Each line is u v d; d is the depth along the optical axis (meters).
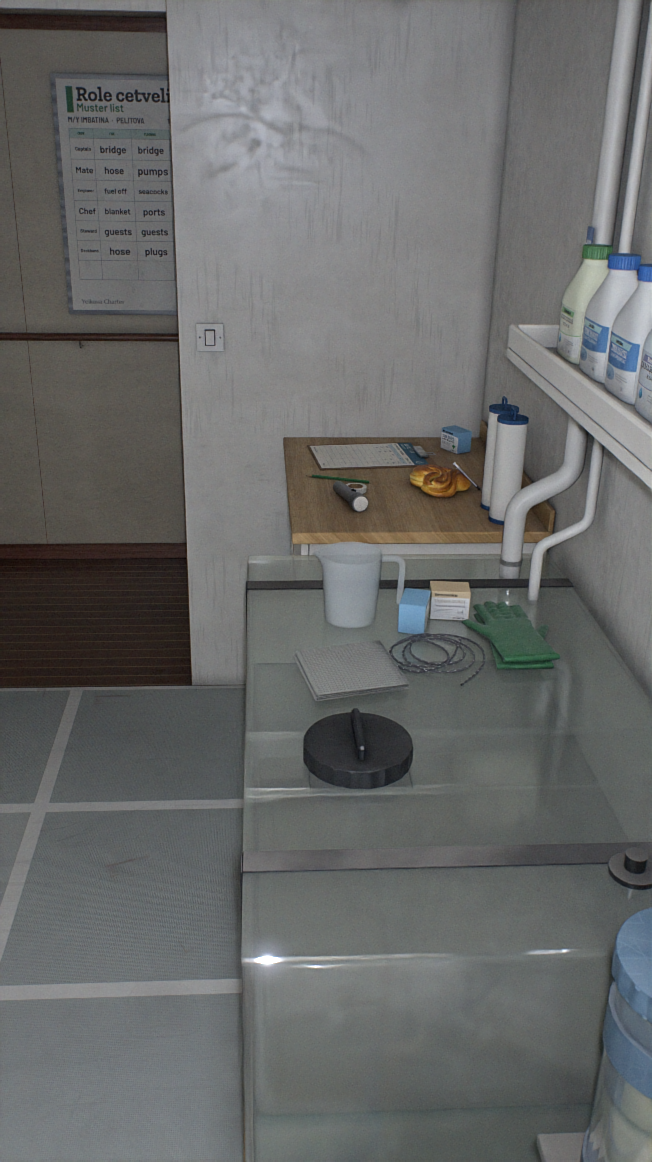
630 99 1.798
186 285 2.860
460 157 2.765
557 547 2.299
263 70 2.653
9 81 3.606
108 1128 1.884
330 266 2.861
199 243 2.817
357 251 2.849
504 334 2.775
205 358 2.946
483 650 1.844
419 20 2.626
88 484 4.222
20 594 4.011
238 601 3.265
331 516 2.393
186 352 2.936
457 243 2.856
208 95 2.669
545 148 2.370
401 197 2.798
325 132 2.721
